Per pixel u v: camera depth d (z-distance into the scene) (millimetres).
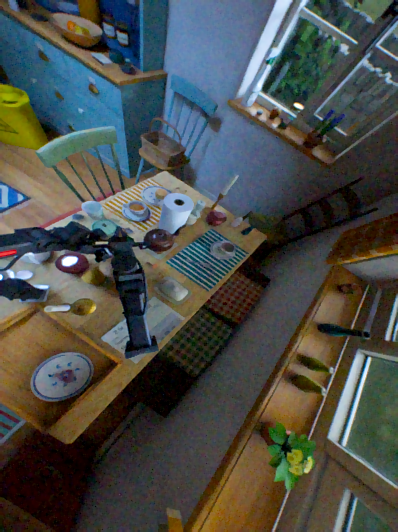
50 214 1506
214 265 849
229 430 573
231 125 1247
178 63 1114
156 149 1339
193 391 876
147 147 1369
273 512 459
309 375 621
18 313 554
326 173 1182
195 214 863
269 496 469
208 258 855
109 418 1112
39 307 587
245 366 762
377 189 1108
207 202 993
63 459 868
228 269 861
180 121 1421
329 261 792
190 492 502
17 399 513
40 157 686
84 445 1001
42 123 1847
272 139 1185
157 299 718
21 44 1185
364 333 579
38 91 1486
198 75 1111
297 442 459
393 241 605
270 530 445
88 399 557
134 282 450
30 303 614
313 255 1172
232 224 958
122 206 846
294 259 1340
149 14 906
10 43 1226
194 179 1862
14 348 553
